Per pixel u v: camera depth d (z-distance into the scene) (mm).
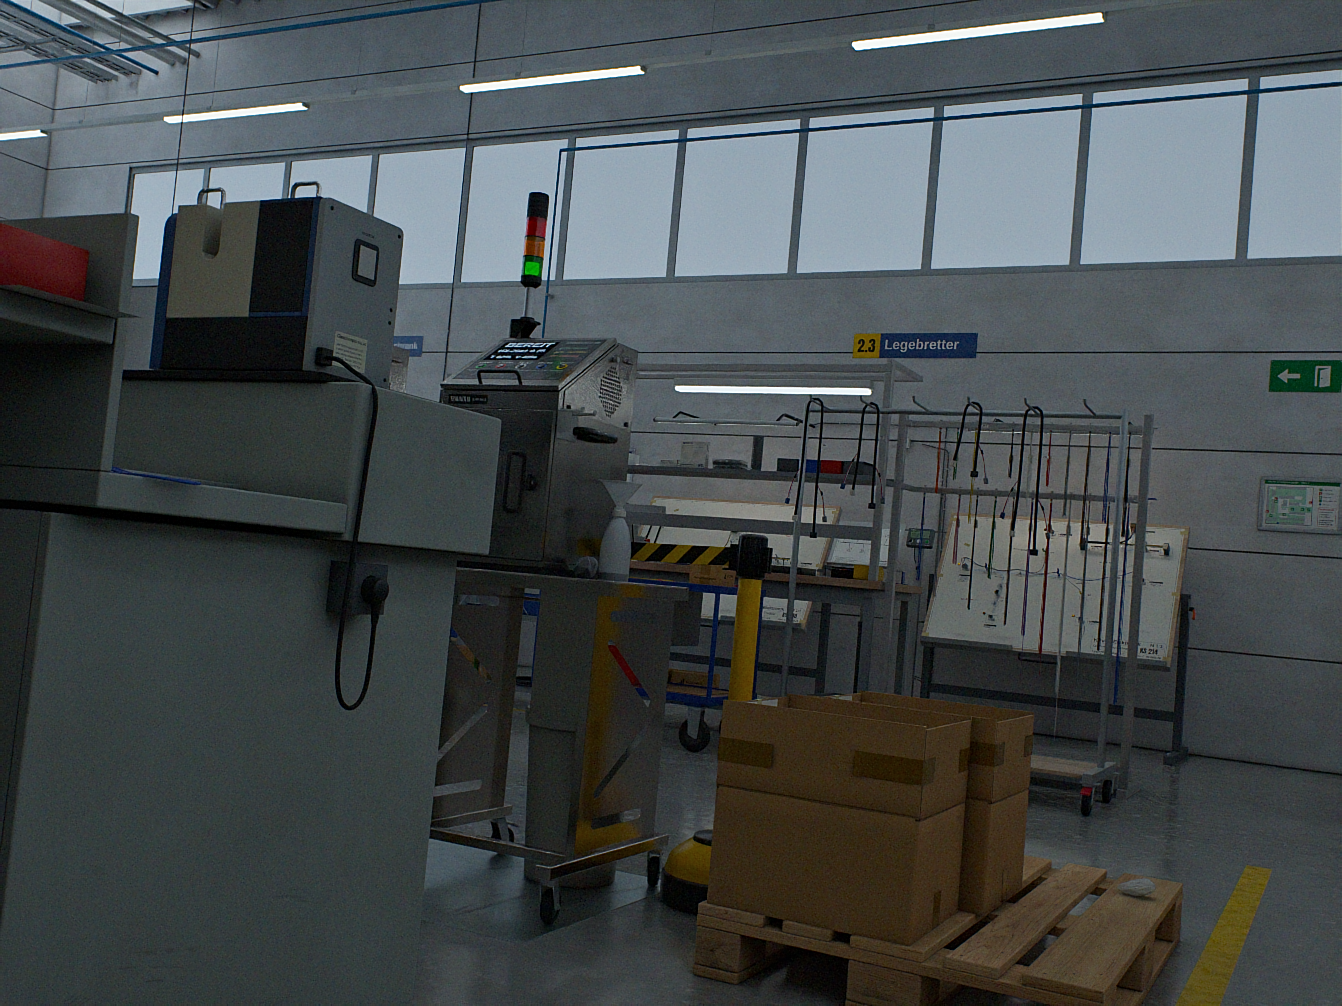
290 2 12529
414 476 1957
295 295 1919
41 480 1516
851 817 2619
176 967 1674
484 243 11316
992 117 9396
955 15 9538
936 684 8679
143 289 6910
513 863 3586
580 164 10944
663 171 10579
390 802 2027
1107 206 8978
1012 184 9287
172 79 13159
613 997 2535
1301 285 8346
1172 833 5156
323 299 1912
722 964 2697
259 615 1765
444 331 11362
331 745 1903
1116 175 8970
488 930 2913
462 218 11422
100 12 13480
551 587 3176
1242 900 4001
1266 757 8192
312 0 12404
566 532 3302
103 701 1554
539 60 11166
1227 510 8418
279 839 1821
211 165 12854
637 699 3328
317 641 1866
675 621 7509
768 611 9010
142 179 13300
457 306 11323
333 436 1856
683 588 3447
